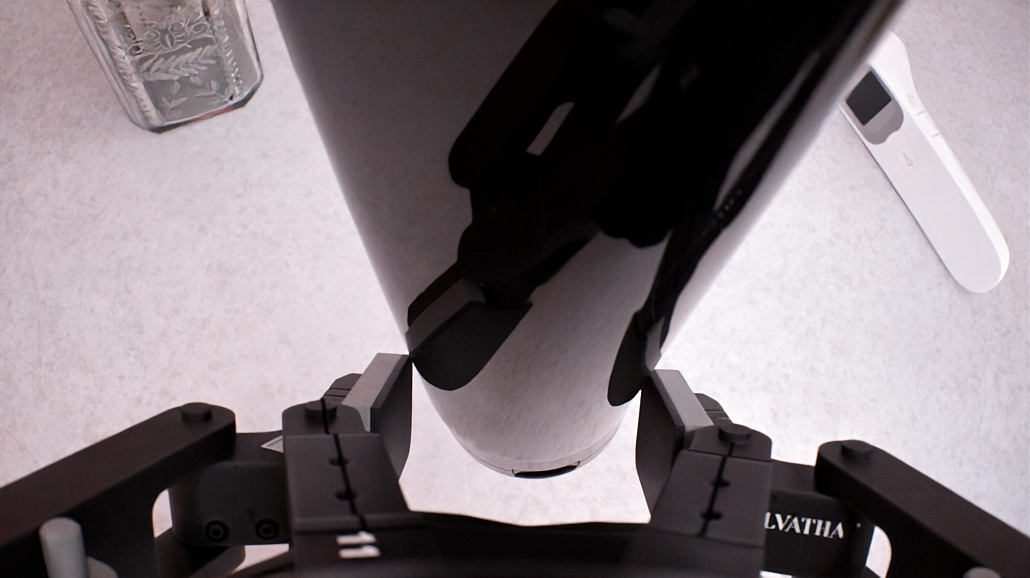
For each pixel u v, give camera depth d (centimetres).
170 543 10.9
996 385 34.9
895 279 35.9
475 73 6.5
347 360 31.2
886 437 33.2
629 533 8.8
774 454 32.3
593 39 5.4
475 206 8.1
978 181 38.7
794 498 10.9
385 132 8.2
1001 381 35.0
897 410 33.7
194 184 32.7
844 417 33.3
